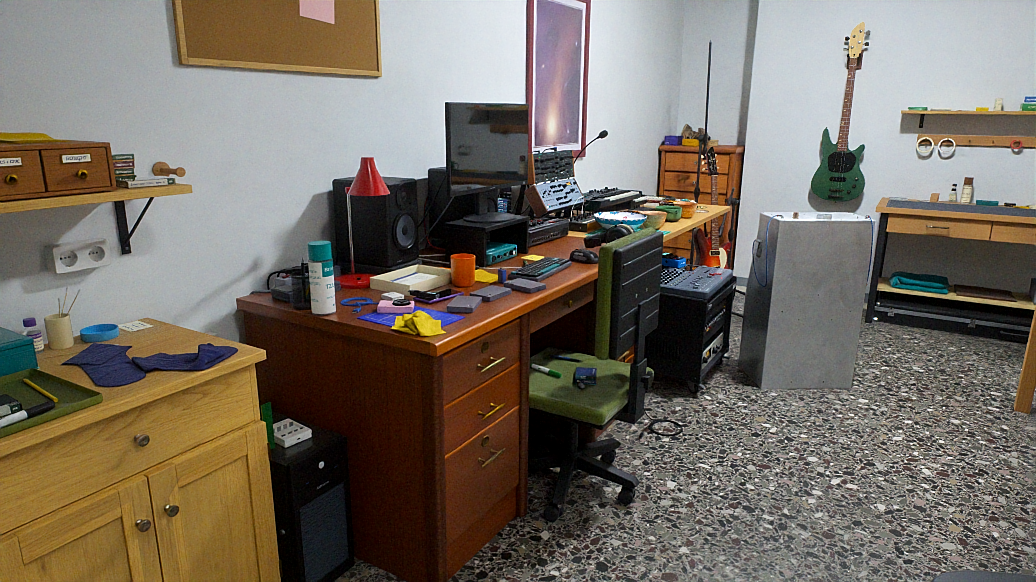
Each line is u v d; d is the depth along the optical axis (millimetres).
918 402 3157
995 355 3777
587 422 2095
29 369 1436
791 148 4833
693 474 2517
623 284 1996
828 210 4797
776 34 4723
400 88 2613
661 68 4990
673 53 5164
